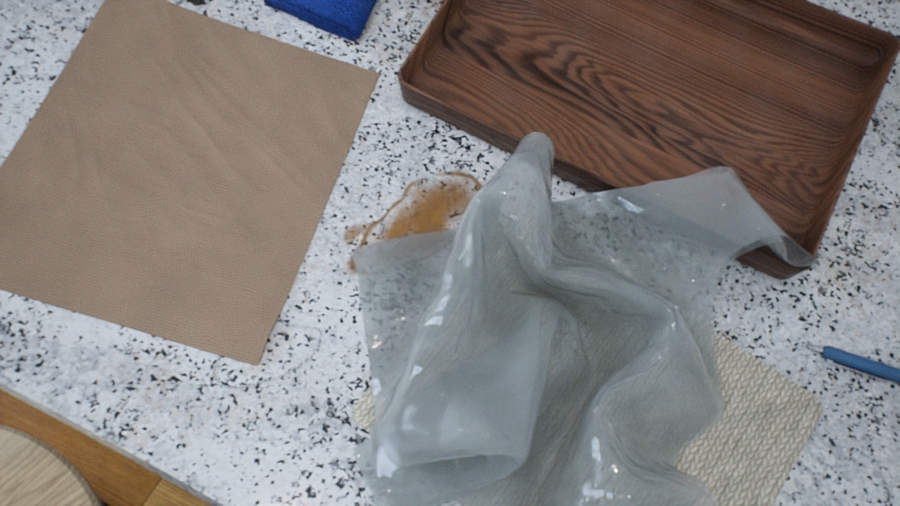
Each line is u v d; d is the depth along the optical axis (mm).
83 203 707
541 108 783
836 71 826
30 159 719
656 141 778
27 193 706
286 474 633
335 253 710
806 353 710
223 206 717
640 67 811
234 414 648
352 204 730
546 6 831
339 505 628
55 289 675
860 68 829
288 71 778
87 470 1520
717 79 812
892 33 854
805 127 797
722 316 717
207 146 739
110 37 775
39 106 740
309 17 794
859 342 718
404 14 818
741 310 720
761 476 661
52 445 1533
